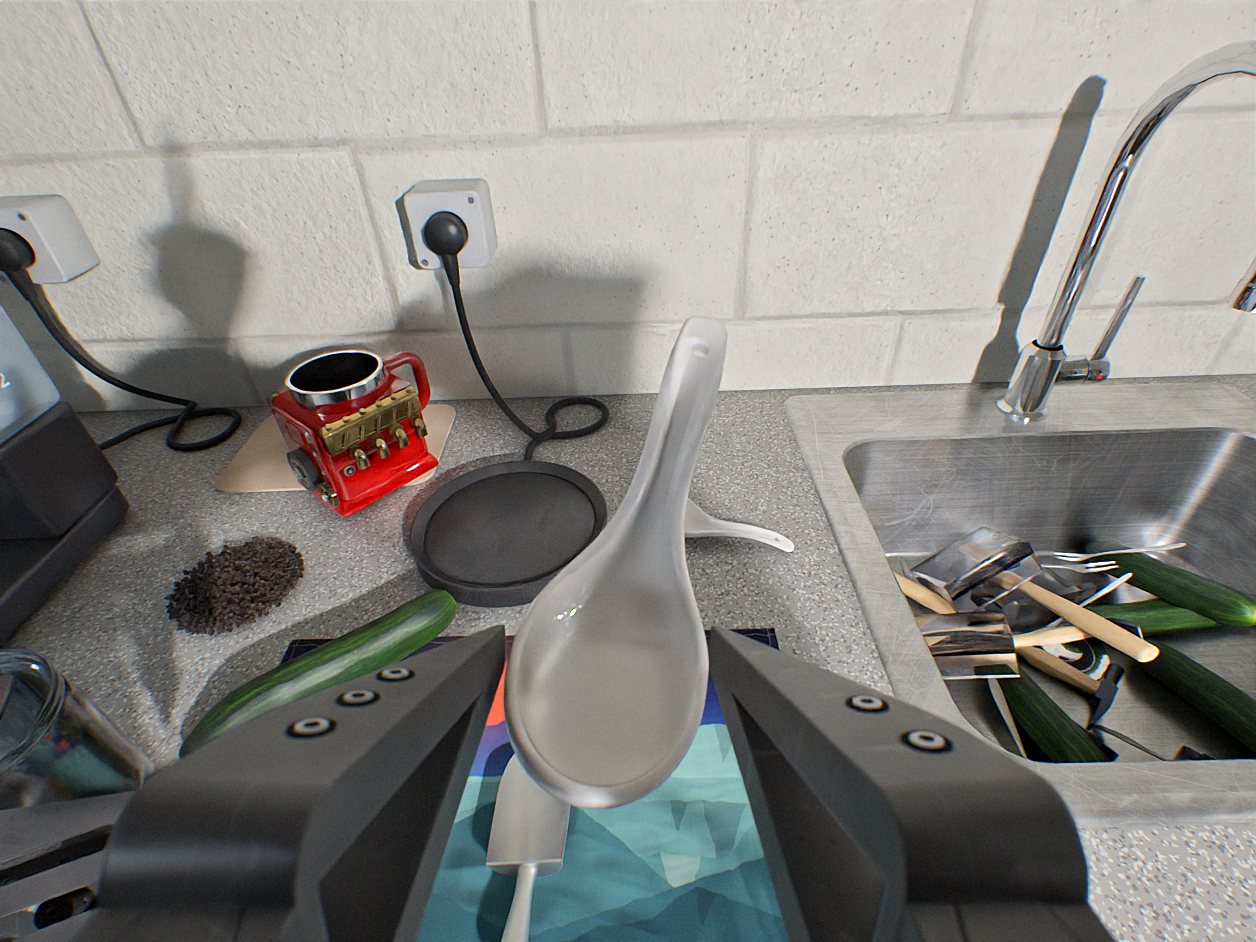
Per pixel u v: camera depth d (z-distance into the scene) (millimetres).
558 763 127
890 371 787
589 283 713
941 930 62
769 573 547
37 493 537
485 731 438
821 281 713
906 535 775
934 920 63
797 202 661
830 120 617
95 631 522
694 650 153
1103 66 589
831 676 105
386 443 606
